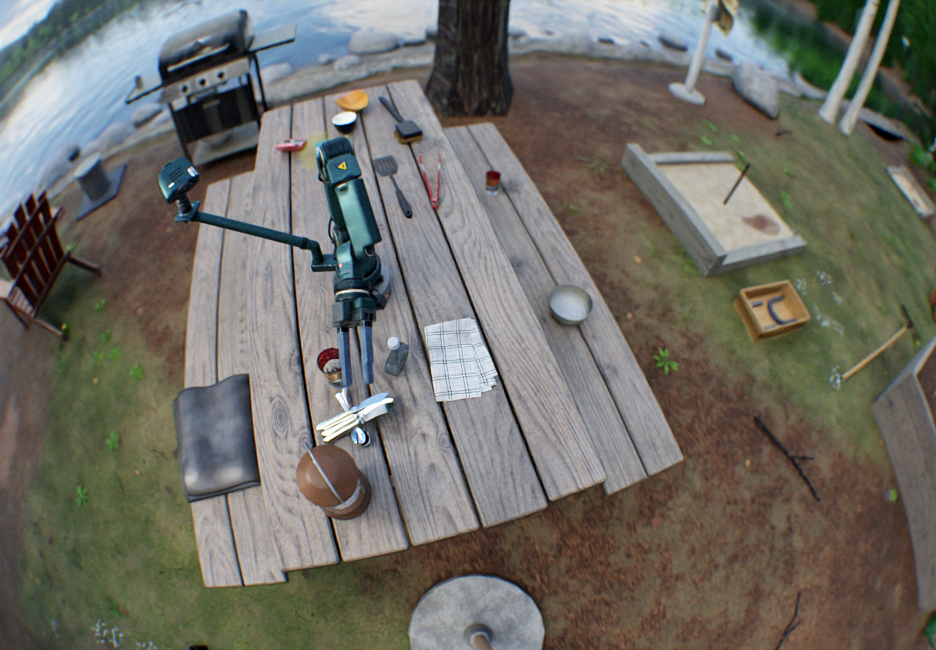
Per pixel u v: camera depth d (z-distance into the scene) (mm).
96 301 1952
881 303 2292
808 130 3856
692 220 2235
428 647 1191
